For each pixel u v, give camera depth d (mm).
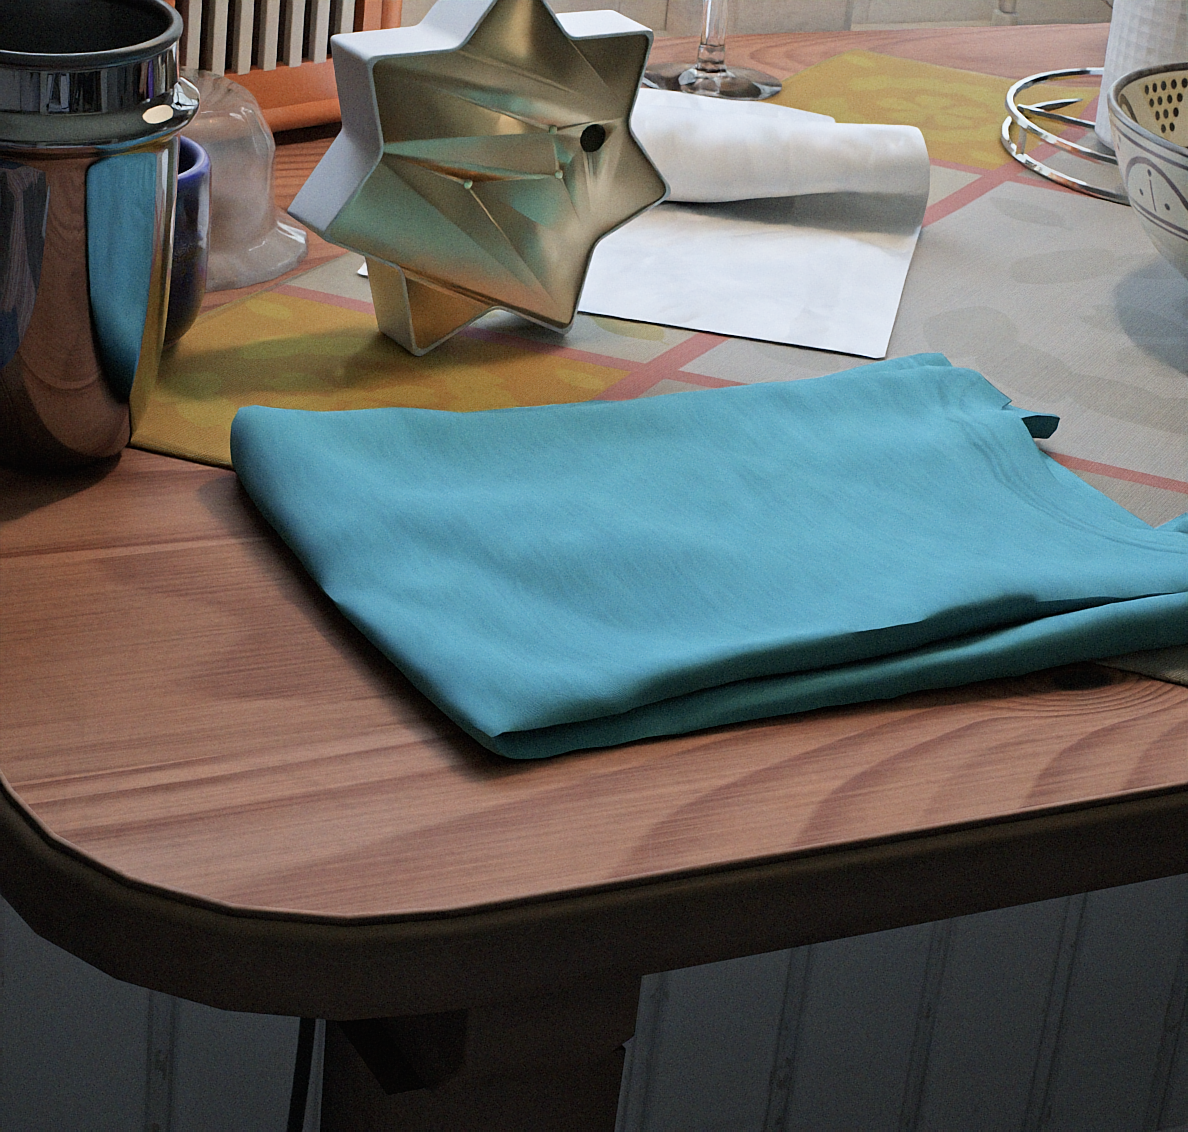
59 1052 1459
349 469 923
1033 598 888
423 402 1021
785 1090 1684
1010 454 1003
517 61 1028
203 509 931
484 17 1014
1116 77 1320
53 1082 1465
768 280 1152
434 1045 788
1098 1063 1787
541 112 1042
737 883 773
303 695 831
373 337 1068
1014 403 1072
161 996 1472
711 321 1108
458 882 753
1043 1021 1756
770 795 807
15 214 888
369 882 749
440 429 964
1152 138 1103
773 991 1646
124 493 936
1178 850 835
